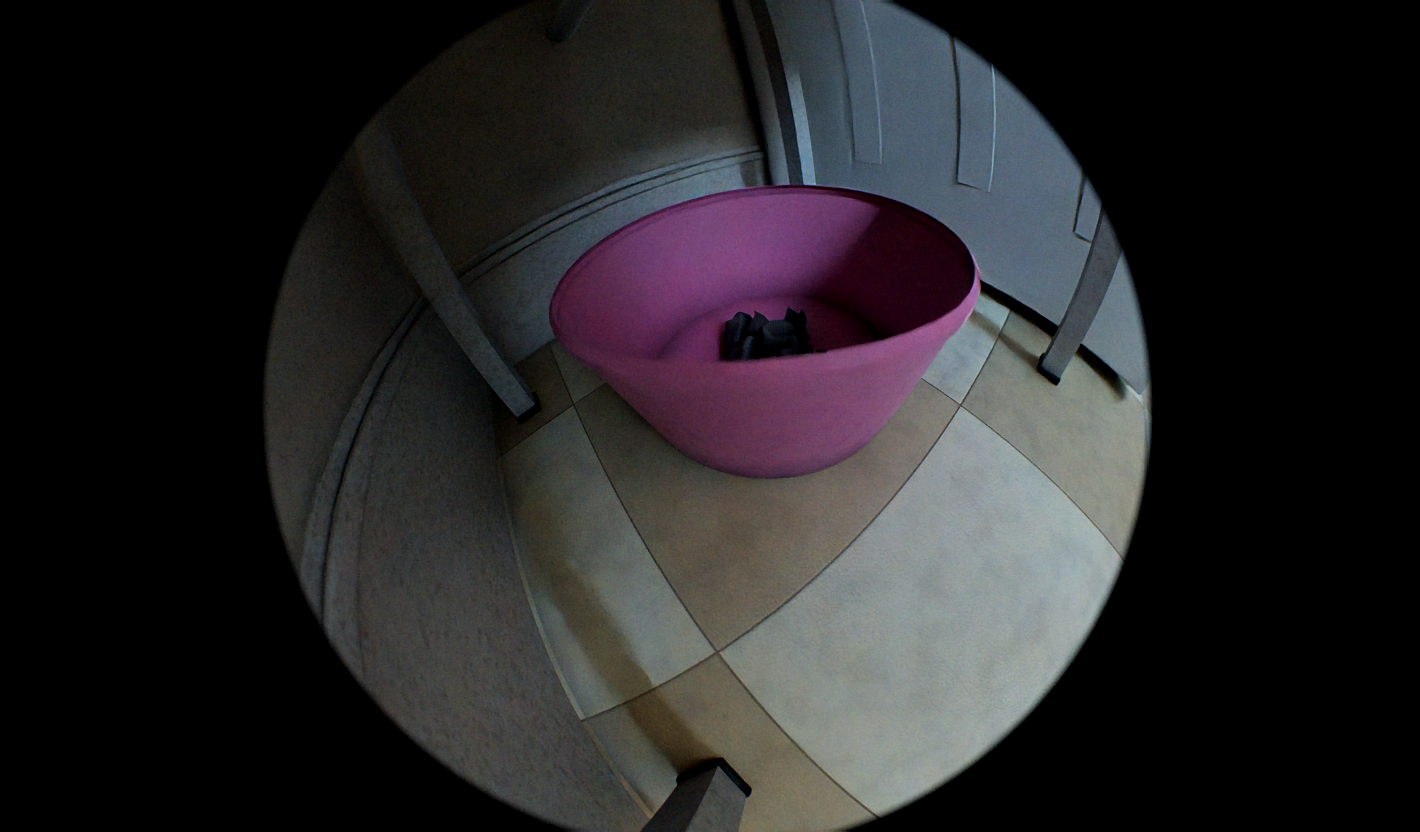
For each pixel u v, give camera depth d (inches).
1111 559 3.02
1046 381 8.30
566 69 8.82
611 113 12.12
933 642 4.92
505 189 11.84
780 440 6.45
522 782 2.05
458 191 10.22
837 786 2.97
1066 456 6.17
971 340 10.90
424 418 8.05
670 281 13.93
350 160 4.44
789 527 8.19
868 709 4.34
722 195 12.54
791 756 3.96
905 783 2.34
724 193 12.42
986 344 10.53
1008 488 6.65
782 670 5.67
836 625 6.11
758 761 4.02
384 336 7.69
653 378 4.77
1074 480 5.52
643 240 12.29
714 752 4.38
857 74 9.26
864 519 7.75
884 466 8.59
